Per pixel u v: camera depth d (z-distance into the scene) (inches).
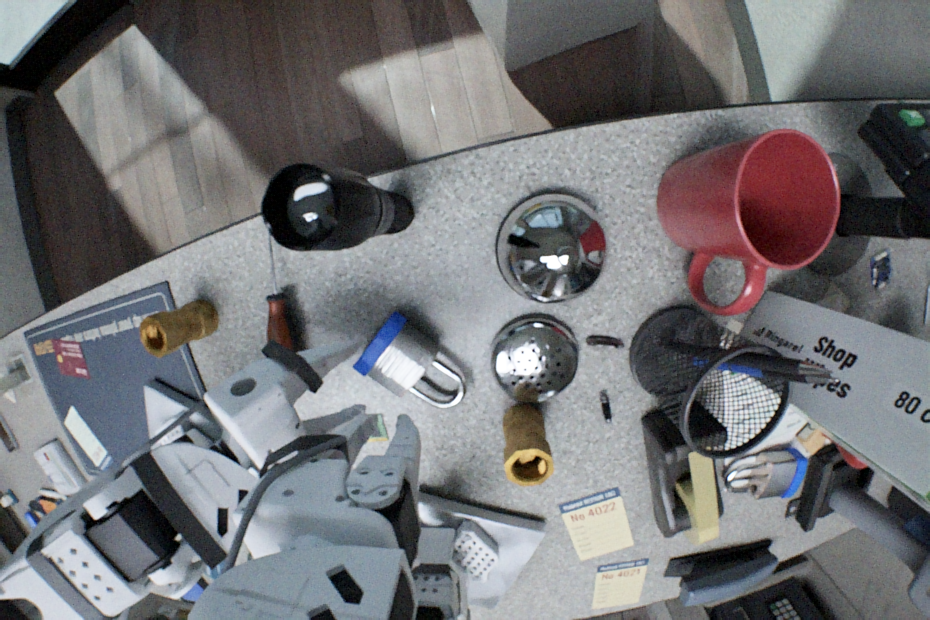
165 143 44.12
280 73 41.39
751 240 8.61
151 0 37.79
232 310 11.25
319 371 7.64
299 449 5.11
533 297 9.39
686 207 8.03
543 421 10.89
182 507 4.70
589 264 8.56
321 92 42.01
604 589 13.85
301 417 12.12
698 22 36.99
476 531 11.61
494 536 12.11
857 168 8.73
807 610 31.41
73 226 48.24
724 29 36.86
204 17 38.99
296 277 10.83
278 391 6.32
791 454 10.96
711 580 11.67
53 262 50.43
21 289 44.01
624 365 11.02
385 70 41.10
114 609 3.51
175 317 9.47
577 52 39.45
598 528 12.79
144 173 45.38
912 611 18.98
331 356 7.97
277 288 10.96
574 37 35.95
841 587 30.73
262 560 3.28
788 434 11.41
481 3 31.13
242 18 39.19
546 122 41.99
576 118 41.64
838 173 8.80
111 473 7.05
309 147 43.91
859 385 5.76
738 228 6.23
